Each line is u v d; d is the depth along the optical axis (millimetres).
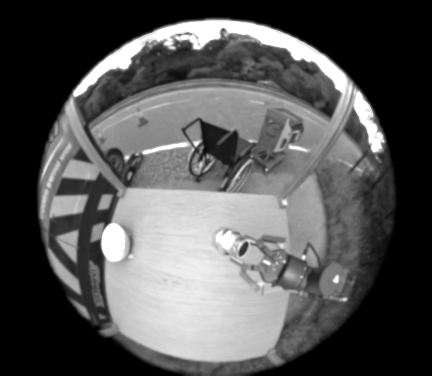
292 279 142
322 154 273
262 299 356
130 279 361
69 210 308
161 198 593
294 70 7720
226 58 8389
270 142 1377
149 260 431
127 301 283
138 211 548
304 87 10807
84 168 471
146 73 8347
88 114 7410
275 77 10633
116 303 245
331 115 14548
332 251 978
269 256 203
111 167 862
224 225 536
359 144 17503
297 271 145
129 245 414
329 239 1226
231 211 571
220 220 547
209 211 568
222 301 360
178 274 415
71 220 322
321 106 12784
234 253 213
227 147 1005
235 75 10978
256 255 467
